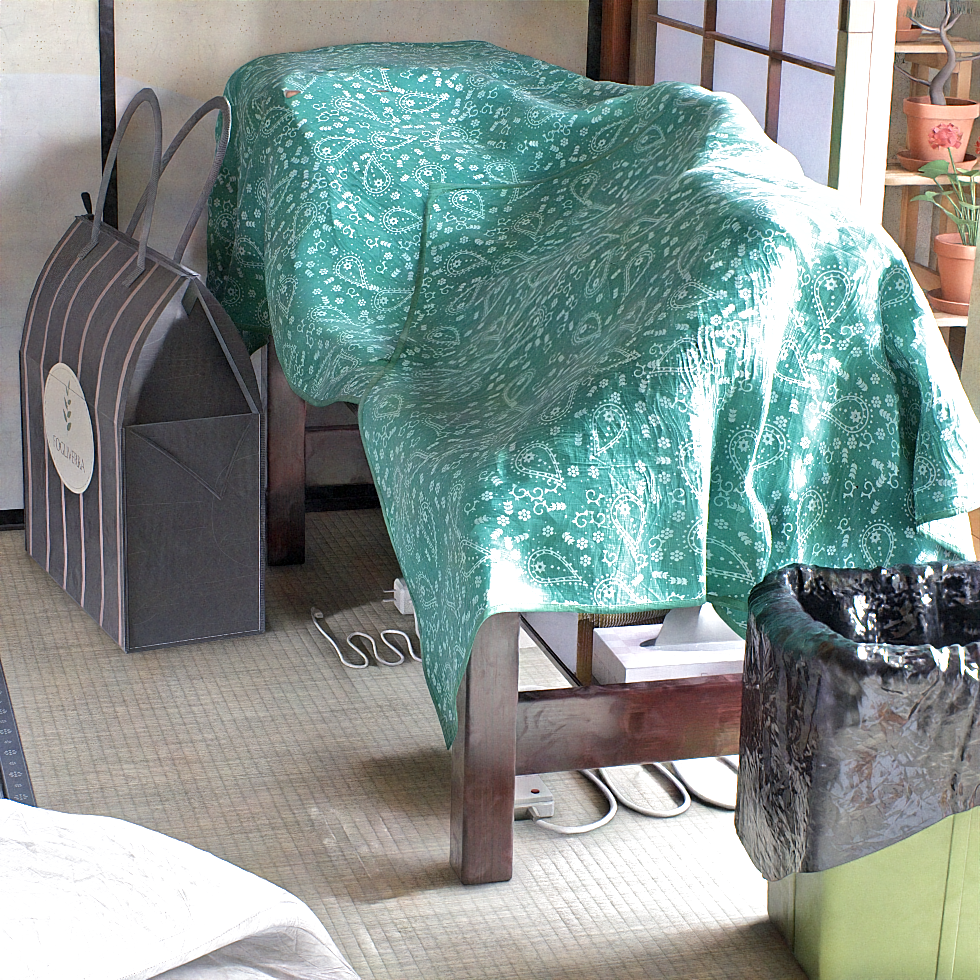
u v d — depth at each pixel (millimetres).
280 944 1968
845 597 2175
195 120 2959
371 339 2598
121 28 3216
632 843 2401
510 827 2289
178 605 2893
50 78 3176
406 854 2363
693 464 2107
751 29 3005
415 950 2170
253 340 3106
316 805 2469
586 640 2582
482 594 2074
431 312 2647
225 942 1871
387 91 2892
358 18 3303
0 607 3020
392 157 2797
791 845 2071
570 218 2668
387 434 2361
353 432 3189
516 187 2759
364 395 2447
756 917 2251
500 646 2230
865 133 2713
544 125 2791
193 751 2595
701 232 2207
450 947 2178
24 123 3184
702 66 3130
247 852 2357
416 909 2249
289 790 2503
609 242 2356
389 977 2120
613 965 2153
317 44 3298
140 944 1783
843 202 2191
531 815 2425
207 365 2829
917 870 2064
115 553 2870
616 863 2356
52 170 3212
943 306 3904
